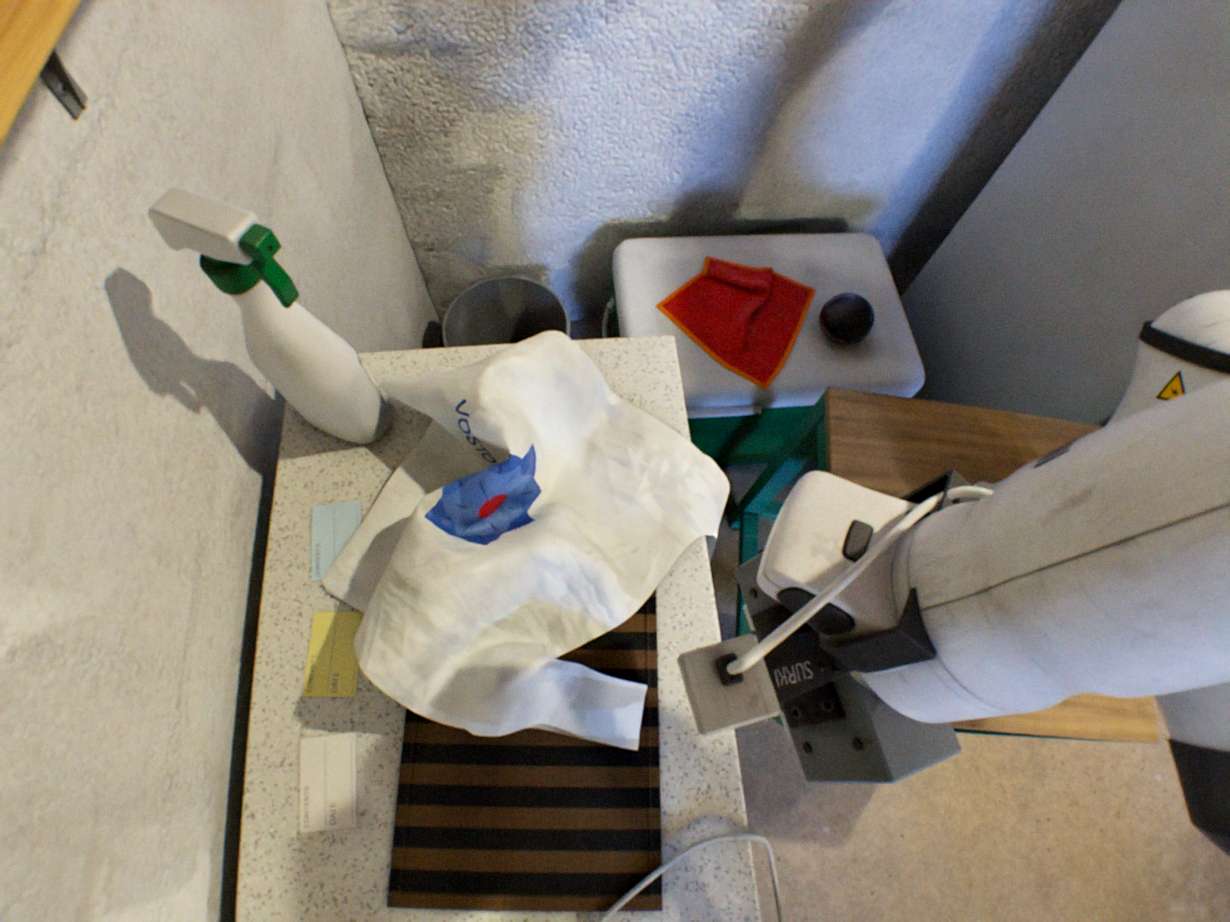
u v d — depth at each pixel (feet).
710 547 1.960
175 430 1.426
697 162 3.589
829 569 0.795
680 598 1.675
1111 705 2.121
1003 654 0.648
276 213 2.030
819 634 0.860
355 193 2.896
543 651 1.446
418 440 1.824
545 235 4.054
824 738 1.005
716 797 1.484
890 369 3.481
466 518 1.550
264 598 1.621
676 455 1.813
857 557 0.801
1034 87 3.208
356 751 1.486
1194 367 1.325
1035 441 2.540
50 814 0.952
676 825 1.455
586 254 4.270
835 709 0.953
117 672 1.164
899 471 2.454
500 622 1.532
